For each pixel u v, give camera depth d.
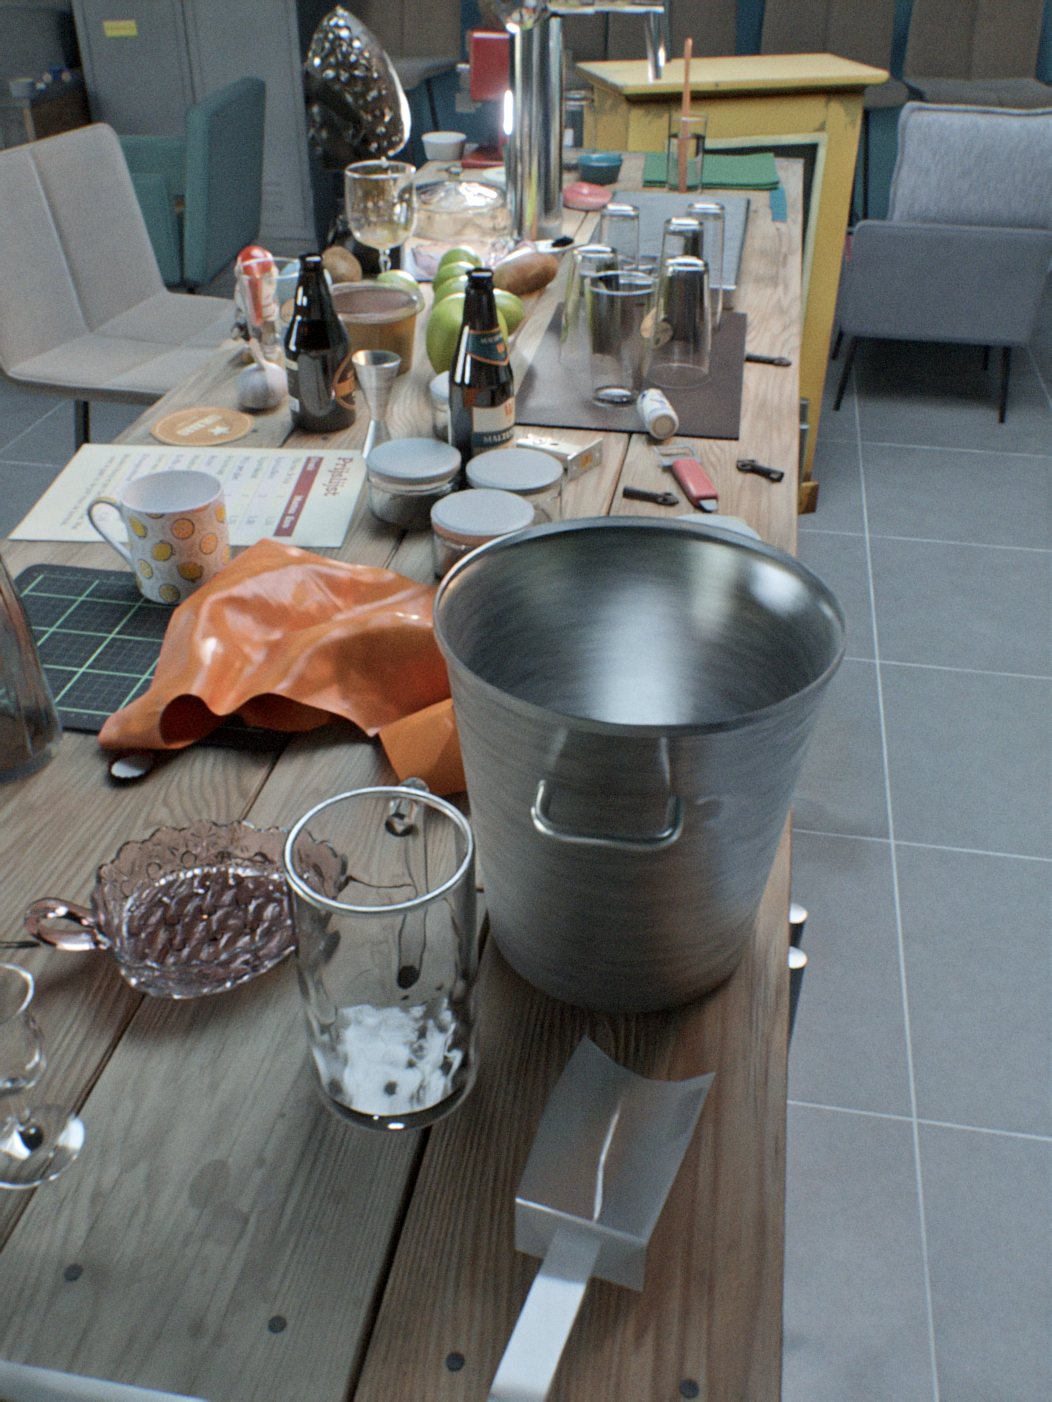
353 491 1.230
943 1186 1.692
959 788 2.393
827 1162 1.722
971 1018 1.932
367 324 1.430
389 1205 0.597
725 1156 0.620
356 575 1.050
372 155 1.750
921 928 2.089
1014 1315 1.546
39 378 2.118
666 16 1.809
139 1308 0.554
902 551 3.172
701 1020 0.690
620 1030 0.684
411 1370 0.533
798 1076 1.840
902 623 2.886
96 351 2.224
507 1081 0.656
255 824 0.822
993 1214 1.659
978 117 3.406
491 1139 0.627
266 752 0.887
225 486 1.237
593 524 0.719
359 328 1.433
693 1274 0.569
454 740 0.828
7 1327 0.547
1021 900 2.145
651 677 0.761
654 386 1.454
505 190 2.213
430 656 0.901
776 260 1.894
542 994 0.705
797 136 2.792
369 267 1.795
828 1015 1.935
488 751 0.614
